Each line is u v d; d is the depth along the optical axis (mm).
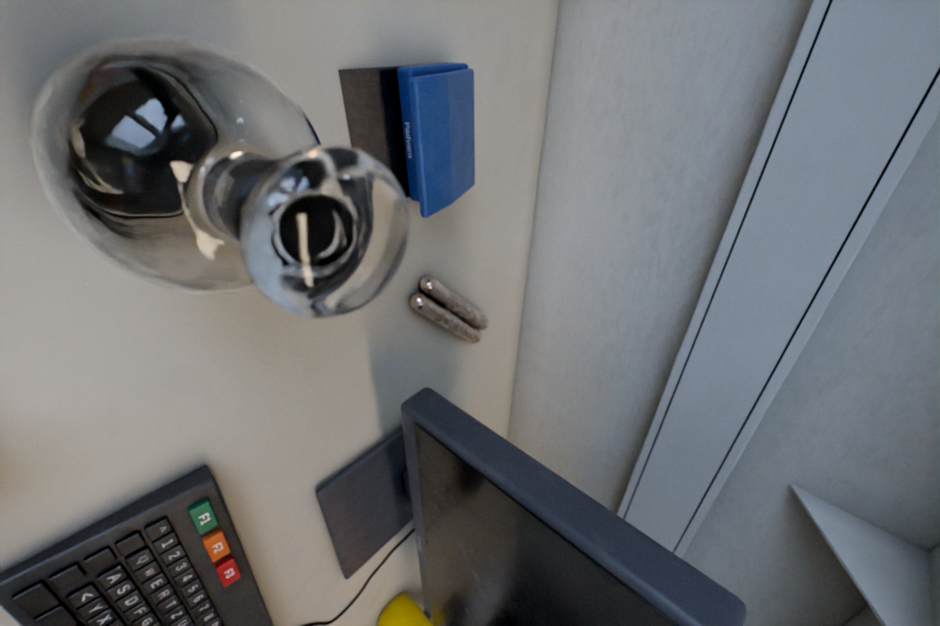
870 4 315
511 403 847
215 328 334
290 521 486
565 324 674
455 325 546
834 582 534
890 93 325
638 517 681
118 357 291
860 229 366
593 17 476
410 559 766
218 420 367
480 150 487
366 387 496
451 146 358
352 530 564
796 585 572
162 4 240
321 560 561
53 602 302
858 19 322
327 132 341
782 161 385
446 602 566
